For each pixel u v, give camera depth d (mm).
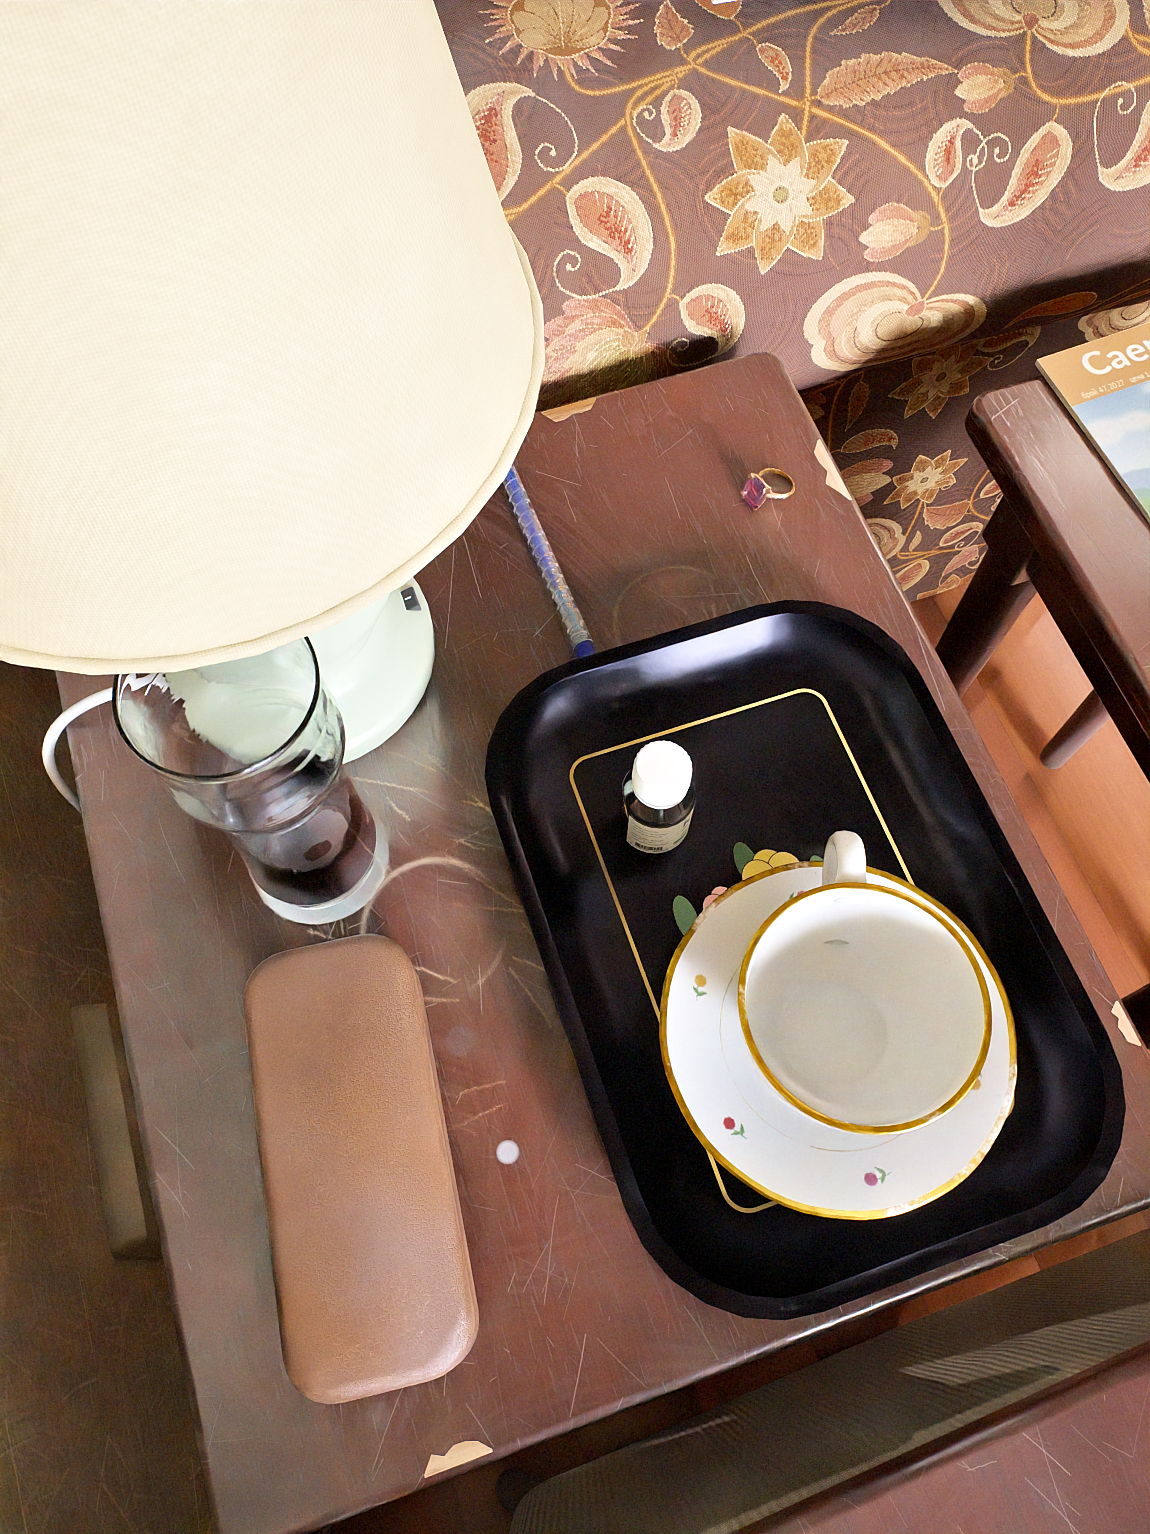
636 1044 478
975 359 855
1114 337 651
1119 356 645
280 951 496
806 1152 448
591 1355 434
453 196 295
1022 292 701
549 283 595
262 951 496
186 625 315
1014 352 862
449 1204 418
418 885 507
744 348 662
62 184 221
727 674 545
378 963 451
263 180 240
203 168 231
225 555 300
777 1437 563
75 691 546
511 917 501
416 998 450
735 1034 470
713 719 537
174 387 260
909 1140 449
